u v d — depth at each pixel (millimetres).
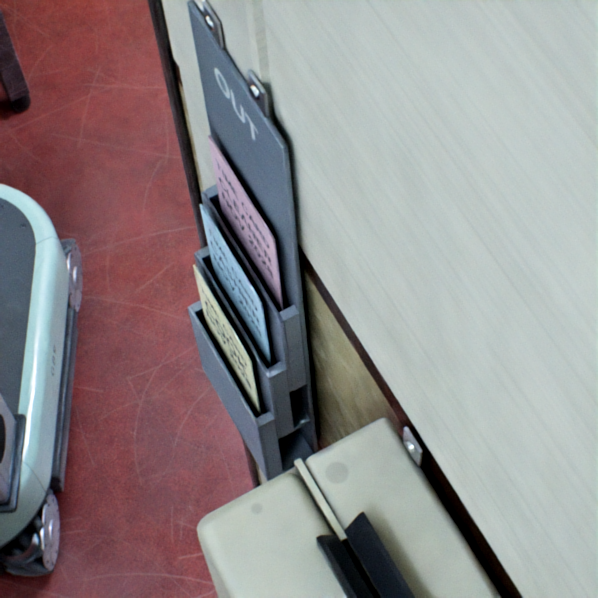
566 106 447
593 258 482
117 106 2612
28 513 2085
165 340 2400
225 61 802
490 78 491
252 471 1633
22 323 2128
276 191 836
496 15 463
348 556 817
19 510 2053
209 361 1139
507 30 460
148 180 2540
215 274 1054
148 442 2321
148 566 2230
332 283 857
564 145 461
